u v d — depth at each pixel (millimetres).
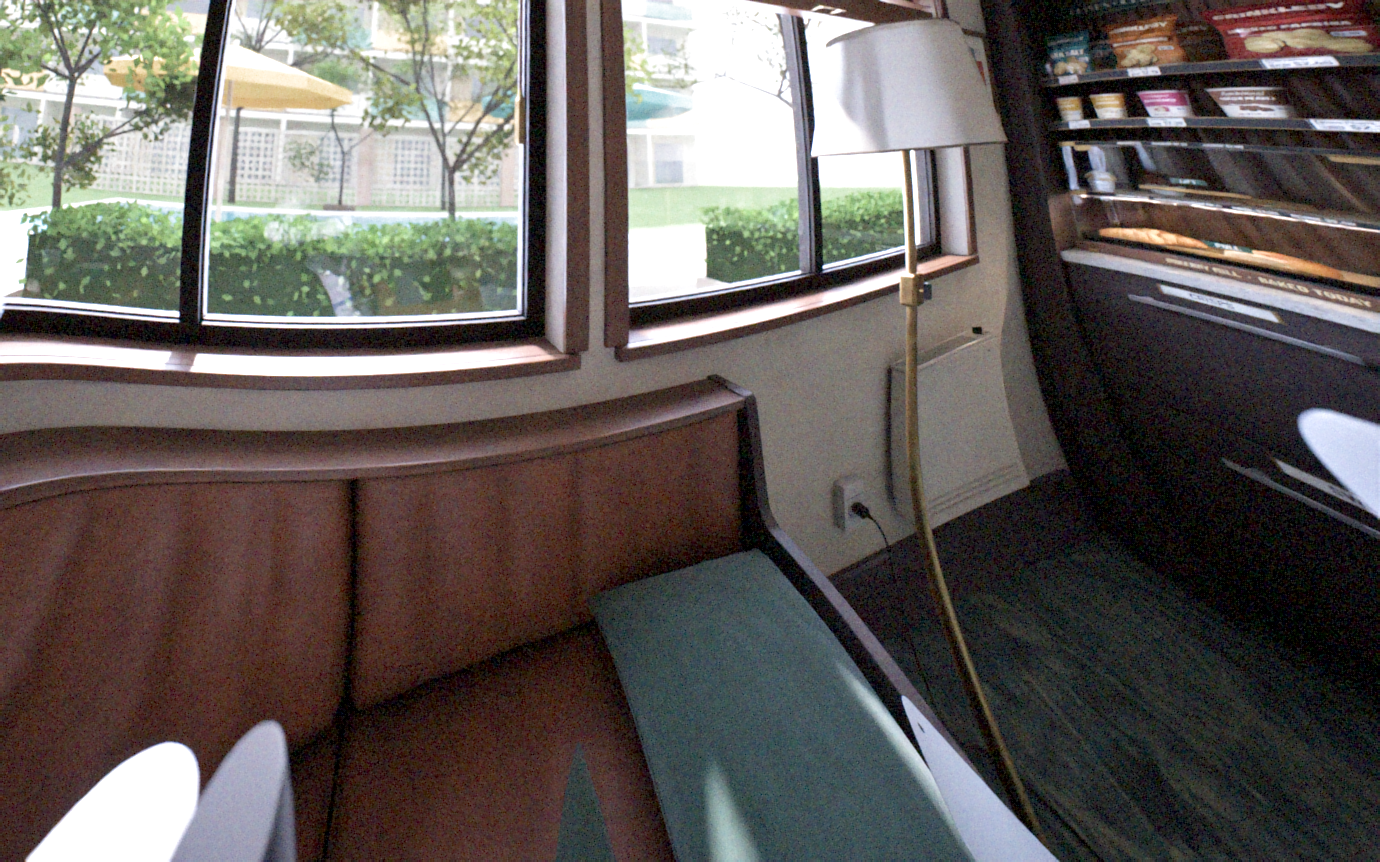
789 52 1460
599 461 735
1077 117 1421
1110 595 1114
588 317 924
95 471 534
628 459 749
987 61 1613
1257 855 855
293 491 598
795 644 527
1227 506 1129
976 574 1071
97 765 463
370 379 770
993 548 1110
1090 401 1250
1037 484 1226
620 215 993
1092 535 1235
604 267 972
